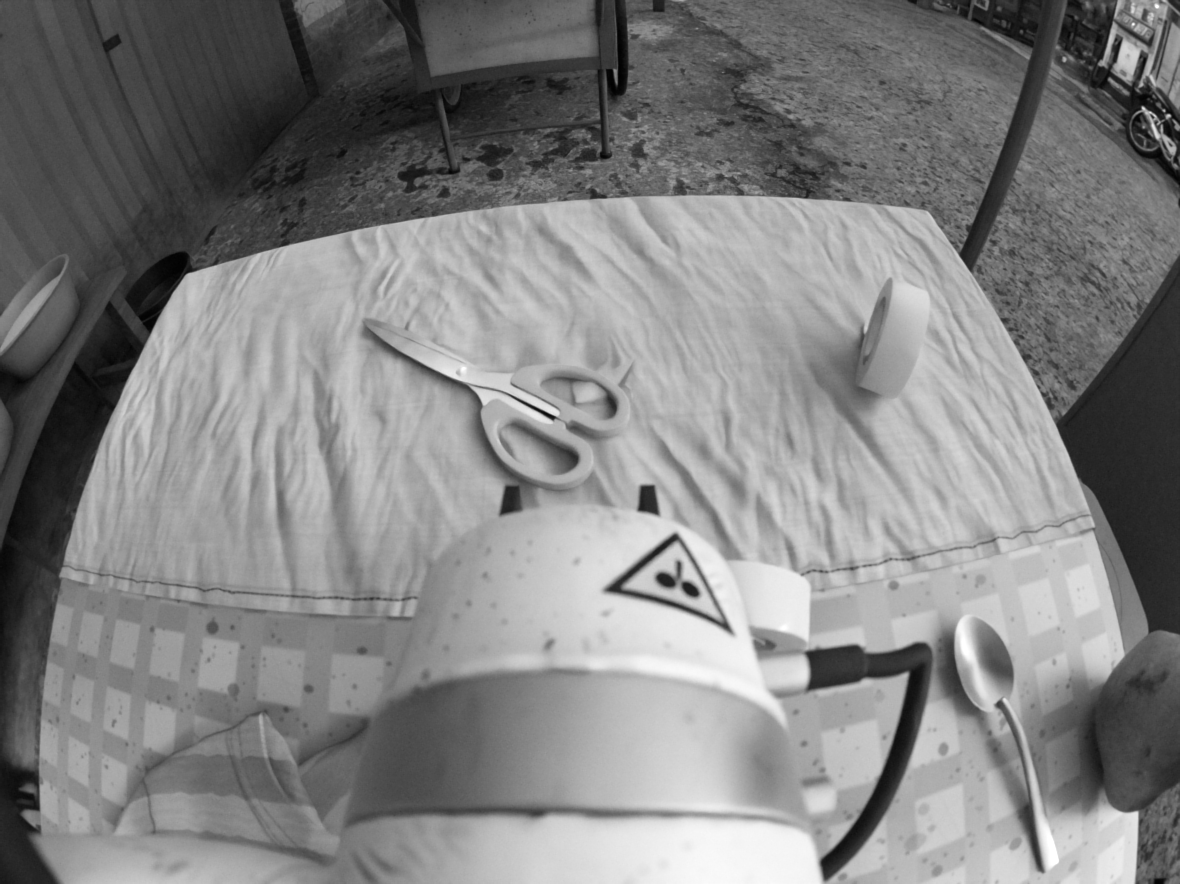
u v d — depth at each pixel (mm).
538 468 231
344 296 306
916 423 233
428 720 63
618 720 59
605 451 234
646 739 57
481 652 84
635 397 249
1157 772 81
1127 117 2534
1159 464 564
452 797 51
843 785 153
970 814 134
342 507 226
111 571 210
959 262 293
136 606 201
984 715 156
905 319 199
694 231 317
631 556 103
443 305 293
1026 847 117
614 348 266
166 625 196
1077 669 155
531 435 241
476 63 1358
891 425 233
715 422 240
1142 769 89
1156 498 564
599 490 224
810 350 260
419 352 266
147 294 1277
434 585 108
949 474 217
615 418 235
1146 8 1578
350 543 216
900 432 231
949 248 301
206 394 273
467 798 51
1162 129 2080
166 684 180
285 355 283
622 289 290
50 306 701
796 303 279
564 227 324
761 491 219
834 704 171
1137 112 2367
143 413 270
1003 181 626
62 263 789
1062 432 907
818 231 315
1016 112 526
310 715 177
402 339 273
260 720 165
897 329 200
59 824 122
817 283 288
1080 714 143
